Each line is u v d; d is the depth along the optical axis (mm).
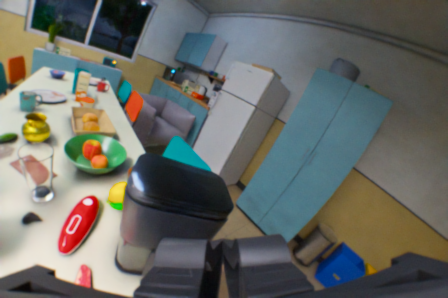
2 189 258
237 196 2309
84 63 2050
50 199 331
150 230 237
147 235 242
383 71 1248
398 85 1158
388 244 1186
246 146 2080
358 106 1146
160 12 2515
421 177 1031
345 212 1547
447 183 861
